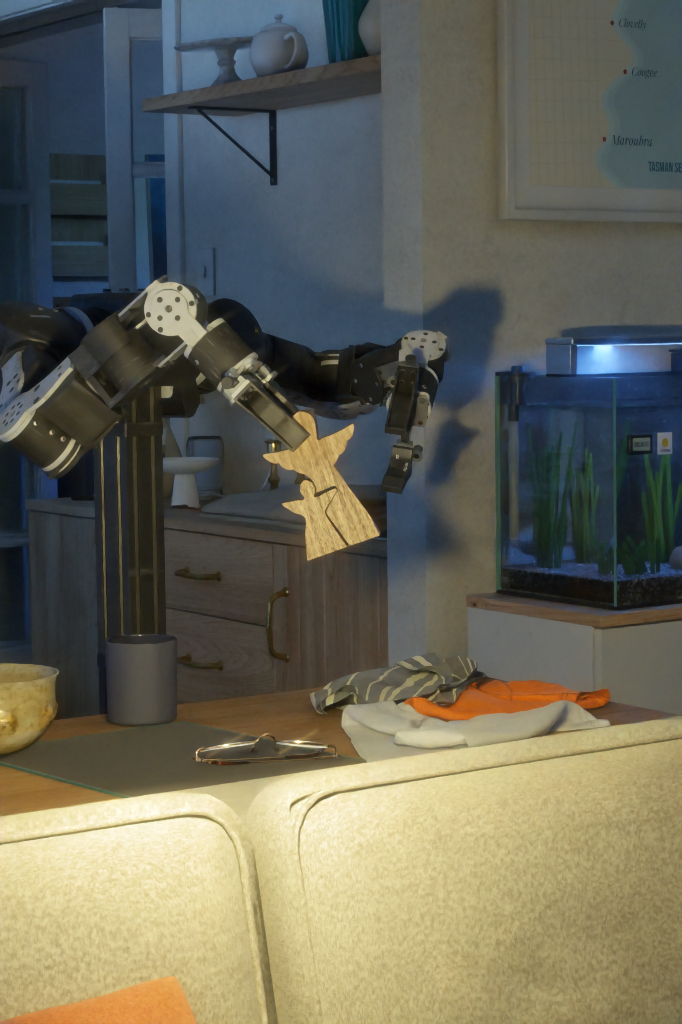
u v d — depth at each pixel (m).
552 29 3.737
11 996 1.514
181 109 5.035
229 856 1.647
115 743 2.322
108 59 5.772
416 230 3.655
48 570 5.135
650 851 1.831
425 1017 1.687
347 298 4.887
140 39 5.797
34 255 6.947
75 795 2.077
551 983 1.762
